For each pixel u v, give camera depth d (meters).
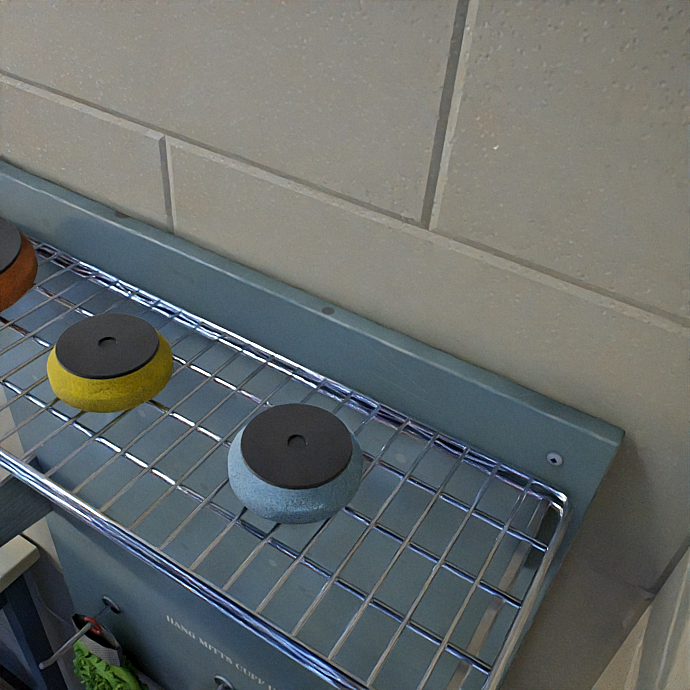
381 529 0.408
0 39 0.520
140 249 0.535
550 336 0.406
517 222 0.379
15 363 0.759
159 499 0.407
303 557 0.389
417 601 0.371
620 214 0.347
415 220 0.412
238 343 0.527
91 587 1.027
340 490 0.396
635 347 0.381
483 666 0.350
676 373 0.377
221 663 0.913
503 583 0.396
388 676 0.691
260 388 0.549
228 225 0.498
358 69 0.380
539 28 0.322
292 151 0.433
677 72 0.302
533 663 0.585
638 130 0.322
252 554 0.384
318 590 0.673
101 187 0.550
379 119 0.389
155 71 0.457
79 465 0.814
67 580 1.070
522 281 0.396
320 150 0.421
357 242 0.444
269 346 0.516
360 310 0.475
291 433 0.413
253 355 0.526
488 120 0.357
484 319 0.424
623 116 0.322
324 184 0.433
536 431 0.425
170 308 0.547
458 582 0.548
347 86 0.389
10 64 0.529
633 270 0.359
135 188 0.530
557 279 0.386
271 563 0.694
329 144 0.415
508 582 0.397
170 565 0.377
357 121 0.397
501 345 0.428
